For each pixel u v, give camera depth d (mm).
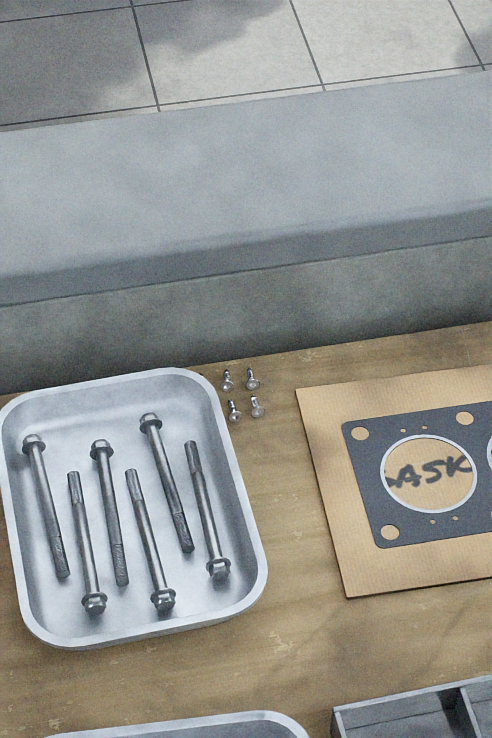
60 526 963
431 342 1077
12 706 880
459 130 1084
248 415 1030
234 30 2644
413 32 2644
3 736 867
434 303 1111
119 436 1013
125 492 982
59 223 1015
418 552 950
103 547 953
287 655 904
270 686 890
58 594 929
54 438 1012
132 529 962
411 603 929
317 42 2622
